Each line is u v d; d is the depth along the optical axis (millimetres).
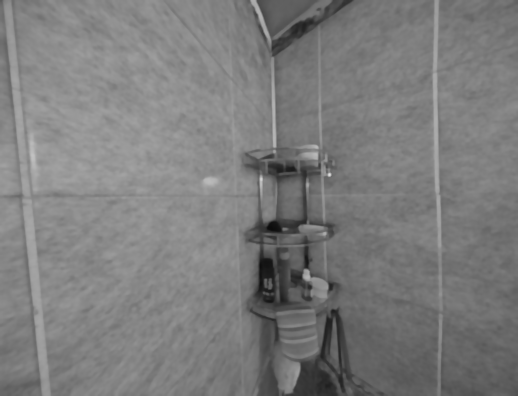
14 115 95
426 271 309
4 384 91
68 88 114
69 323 113
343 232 401
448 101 281
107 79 133
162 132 176
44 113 104
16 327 94
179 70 197
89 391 122
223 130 277
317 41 417
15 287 94
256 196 398
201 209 229
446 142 285
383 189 346
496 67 249
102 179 130
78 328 117
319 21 417
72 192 115
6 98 92
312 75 430
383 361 361
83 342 120
